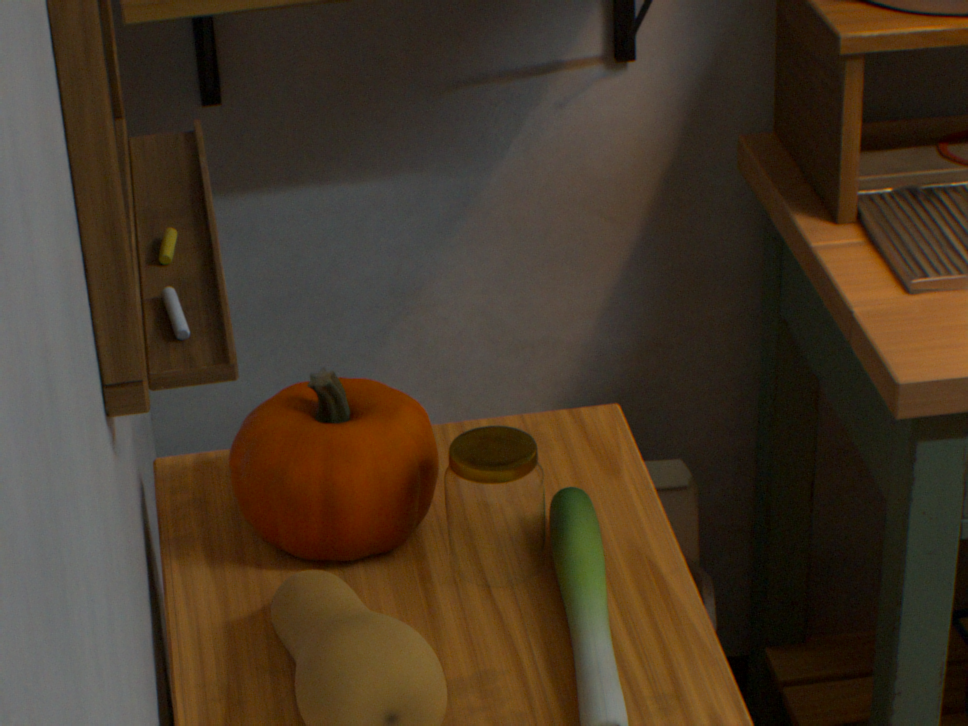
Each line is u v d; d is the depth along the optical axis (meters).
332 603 1.648
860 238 2.290
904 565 2.218
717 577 2.896
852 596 2.934
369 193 2.534
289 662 1.720
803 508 2.745
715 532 2.854
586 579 1.714
